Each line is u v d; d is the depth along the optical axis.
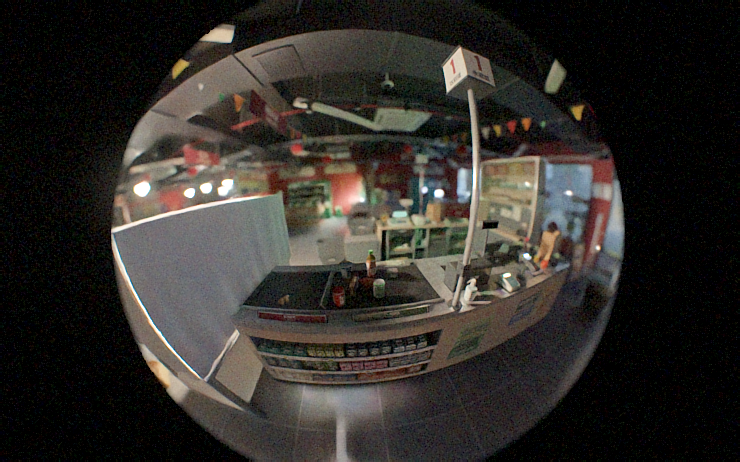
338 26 0.492
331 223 6.707
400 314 0.707
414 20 0.486
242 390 0.578
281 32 0.452
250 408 0.472
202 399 0.436
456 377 0.885
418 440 0.462
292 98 1.903
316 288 0.959
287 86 1.624
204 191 6.903
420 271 1.128
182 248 0.393
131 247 0.158
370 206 5.067
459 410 0.606
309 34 0.504
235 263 0.745
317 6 0.456
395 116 2.324
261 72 0.748
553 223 1.929
